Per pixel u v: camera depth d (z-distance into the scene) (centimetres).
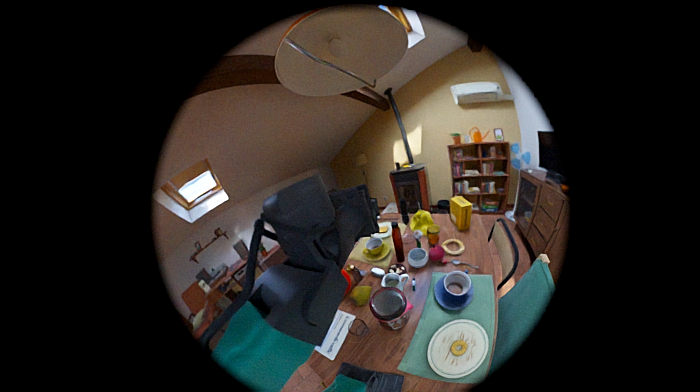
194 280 61.5
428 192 157.5
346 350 24.1
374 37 11.9
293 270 9.4
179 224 44.8
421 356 16.3
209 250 101.0
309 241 9.7
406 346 21.3
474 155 129.9
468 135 113.4
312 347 5.5
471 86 64.7
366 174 275.2
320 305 7.3
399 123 157.4
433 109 131.6
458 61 52.6
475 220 56.4
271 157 136.3
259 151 108.5
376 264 58.9
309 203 10.6
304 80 23.6
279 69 13.2
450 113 119.9
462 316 21.5
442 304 27.8
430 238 56.6
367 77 29.4
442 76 87.1
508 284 47.9
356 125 205.5
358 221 18.6
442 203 199.1
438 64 75.0
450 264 42.1
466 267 36.6
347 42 14.4
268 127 88.5
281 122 95.5
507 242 29.7
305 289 7.2
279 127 100.1
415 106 144.2
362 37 12.3
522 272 43.3
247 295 5.7
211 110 24.6
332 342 27.3
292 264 12.7
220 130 45.0
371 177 272.0
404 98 144.4
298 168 225.9
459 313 23.0
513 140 72.0
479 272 31.3
